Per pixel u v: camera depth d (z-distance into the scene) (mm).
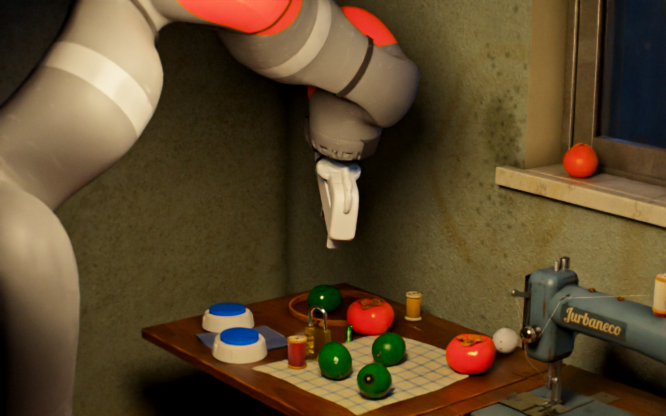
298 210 2549
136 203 2327
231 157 2456
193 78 2357
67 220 2231
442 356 1995
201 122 2390
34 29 2106
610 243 1950
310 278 2552
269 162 2522
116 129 1242
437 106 2198
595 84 2049
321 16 1512
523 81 2037
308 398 1810
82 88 1219
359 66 1582
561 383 1891
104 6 1285
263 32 1404
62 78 1220
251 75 2448
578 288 1689
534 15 2006
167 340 2028
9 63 2086
